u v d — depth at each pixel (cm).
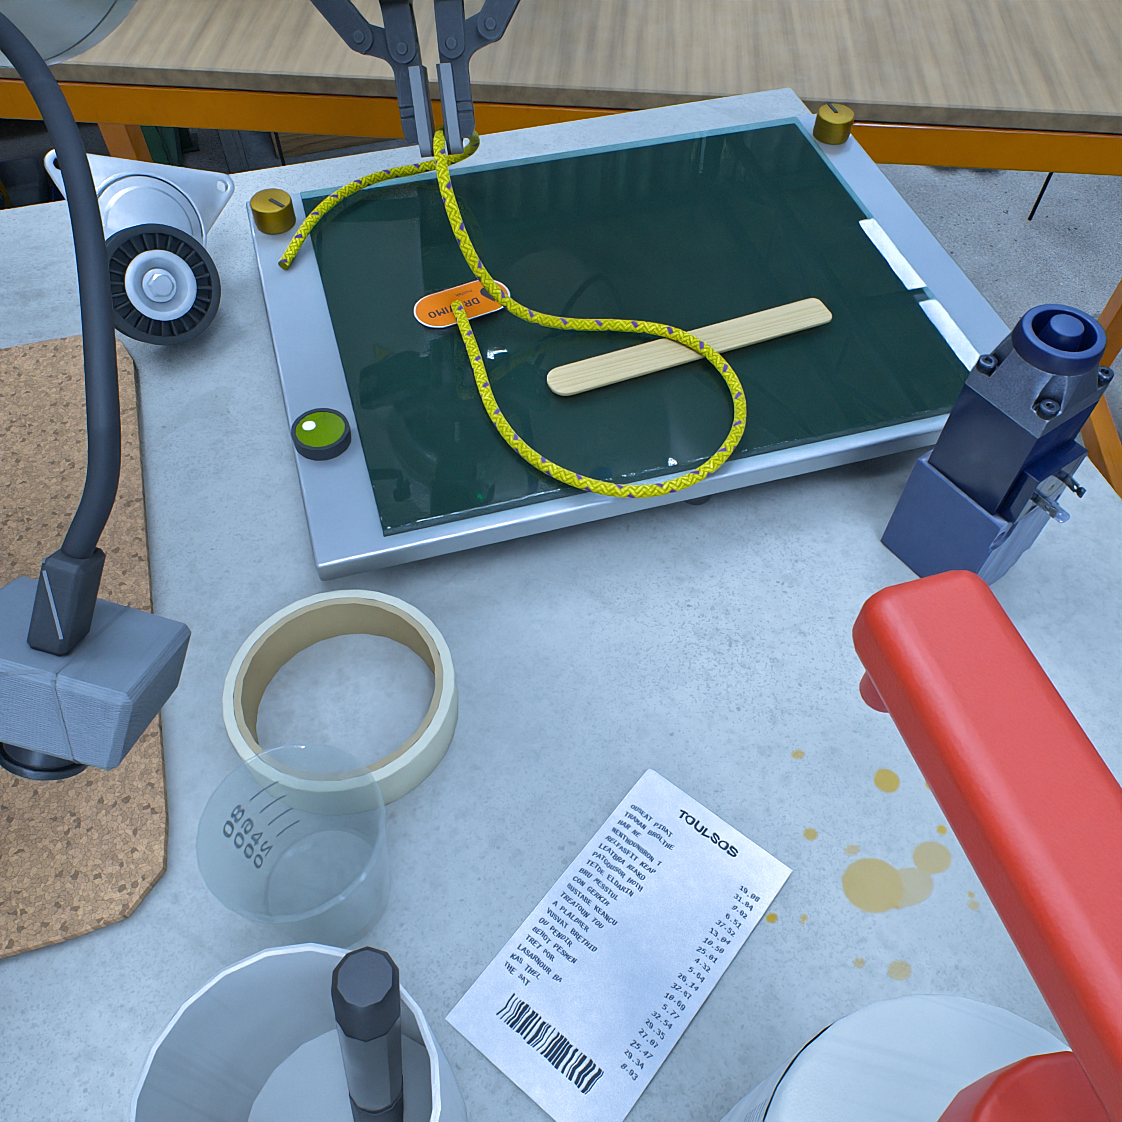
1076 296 179.2
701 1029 33.8
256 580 44.4
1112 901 12.8
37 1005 34.1
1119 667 42.3
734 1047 33.5
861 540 46.0
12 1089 32.6
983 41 77.5
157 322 51.2
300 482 43.1
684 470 43.8
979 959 35.3
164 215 51.6
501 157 63.6
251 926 35.7
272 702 40.9
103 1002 34.1
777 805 38.5
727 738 40.1
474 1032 33.7
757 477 44.5
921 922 36.0
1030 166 75.7
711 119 66.4
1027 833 13.3
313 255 51.9
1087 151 74.4
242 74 74.1
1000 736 14.1
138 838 37.0
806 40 77.3
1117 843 13.2
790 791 38.9
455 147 45.1
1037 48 77.0
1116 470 136.9
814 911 36.2
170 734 40.0
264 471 48.1
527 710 40.8
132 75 74.8
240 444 49.1
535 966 34.9
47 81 18.4
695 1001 34.2
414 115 44.8
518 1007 34.1
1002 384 36.0
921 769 15.1
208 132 206.5
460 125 45.1
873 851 37.5
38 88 18.3
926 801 38.7
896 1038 20.0
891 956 35.3
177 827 37.8
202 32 77.0
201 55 75.0
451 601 43.8
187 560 45.0
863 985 34.7
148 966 34.8
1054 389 35.1
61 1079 32.8
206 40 76.3
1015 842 13.3
